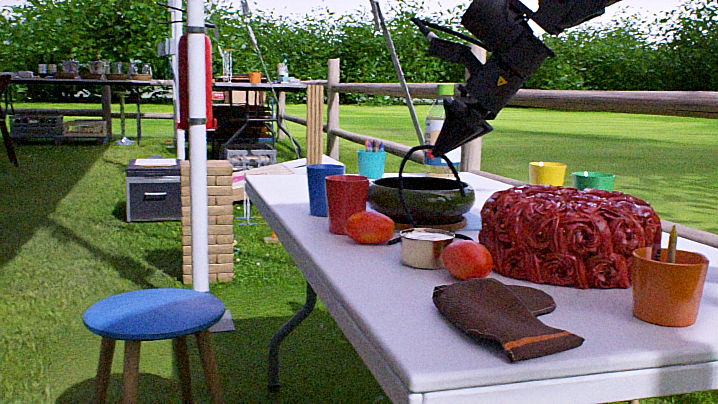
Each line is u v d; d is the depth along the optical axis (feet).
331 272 2.744
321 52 85.478
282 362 6.217
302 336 6.868
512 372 1.852
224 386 5.698
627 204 2.722
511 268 2.742
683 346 2.031
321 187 3.842
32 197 14.318
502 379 1.846
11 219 12.159
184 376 5.102
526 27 2.789
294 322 5.545
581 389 1.923
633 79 83.580
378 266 2.852
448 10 85.614
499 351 1.961
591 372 1.924
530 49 2.748
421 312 2.284
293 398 5.511
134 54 67.804
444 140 3.008
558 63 82.266
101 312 4.481
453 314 2.116
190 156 6.827
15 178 17.080
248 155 19.325
